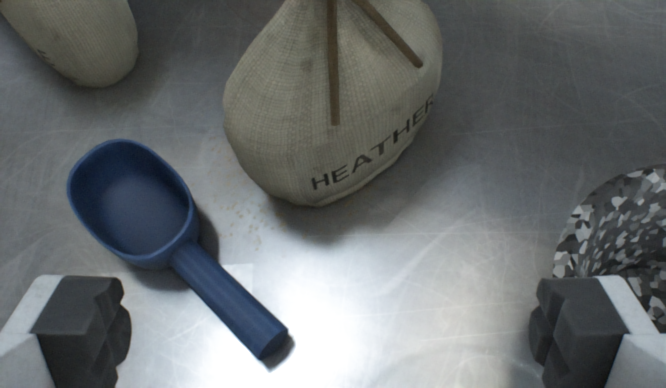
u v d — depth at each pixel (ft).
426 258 1.057
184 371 0.997
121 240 1.114
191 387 0.983
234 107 0.912
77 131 1.285
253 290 1.059
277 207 1.139
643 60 1.230
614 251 0.889
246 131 0.904
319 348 0.995
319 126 0.897
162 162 1.079
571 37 1.280
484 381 0.941
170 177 1.113
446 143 1.174
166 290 1.075
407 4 0.938
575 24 1.298
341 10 0.825
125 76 1.352
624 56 1.240
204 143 1.233
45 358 0.310
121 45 1.238
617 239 0.867
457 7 1.357
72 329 0.303
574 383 0.321
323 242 1.093
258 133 0.899
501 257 1.044
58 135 1.286
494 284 1.020
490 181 1.122
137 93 1.322
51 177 1.230
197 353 1.011
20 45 1.447
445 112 1.212
